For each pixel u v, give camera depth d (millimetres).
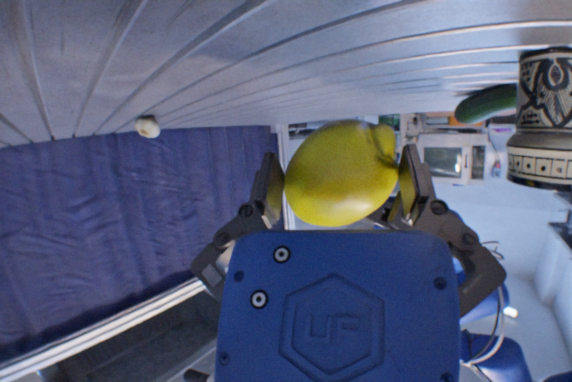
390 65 210
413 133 3765
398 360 66
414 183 116
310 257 95
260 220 128
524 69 139
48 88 145
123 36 106
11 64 88
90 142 528
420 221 105
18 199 392
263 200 136
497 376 254
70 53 105
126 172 615
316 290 86
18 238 394
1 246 357
